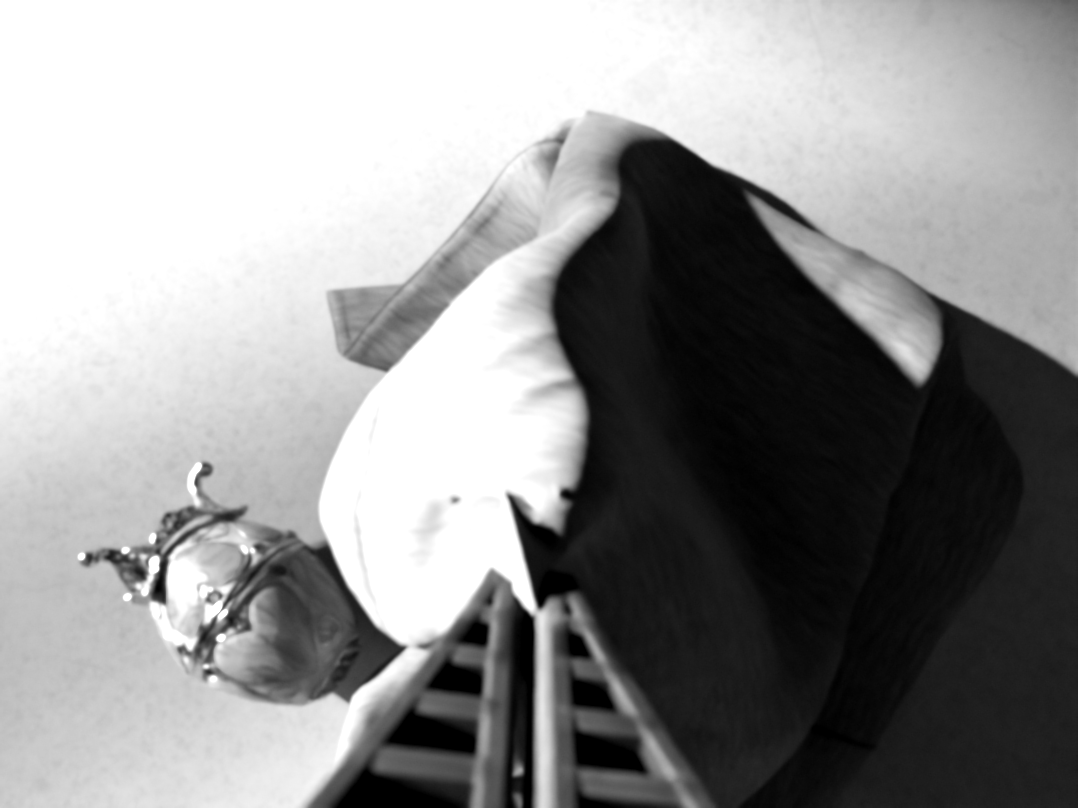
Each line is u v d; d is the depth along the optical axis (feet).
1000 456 0.706
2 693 0.768
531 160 0.770
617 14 0.824
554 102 0.815
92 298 0.807
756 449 0.692
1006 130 0.798
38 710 0.765
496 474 0.415
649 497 0.458
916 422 0.688
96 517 0.783
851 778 0.697
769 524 0.678
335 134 0.819
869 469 0.683
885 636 0.704
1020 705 0.739
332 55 0.828
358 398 0.788
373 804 0.281
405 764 0.278
